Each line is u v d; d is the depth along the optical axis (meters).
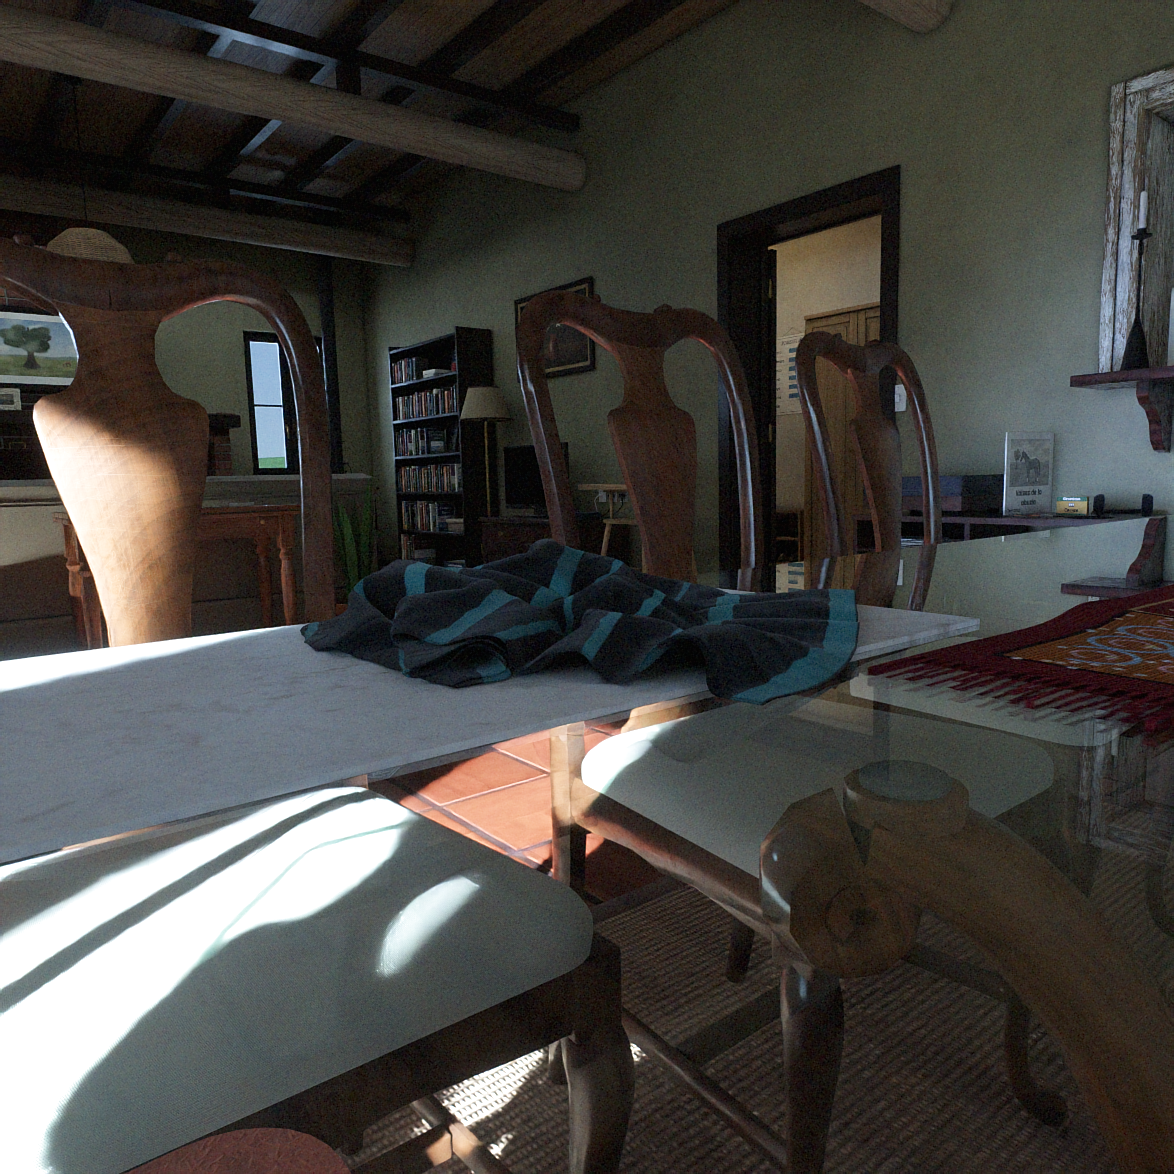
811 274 6.882
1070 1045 0.269
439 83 4.934
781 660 0.333
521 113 5.304
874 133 3.945
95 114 5.627
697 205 4.832
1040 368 3.478
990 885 0.260
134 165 6.117
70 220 6.475
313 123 4.523
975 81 3.567
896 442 1.591
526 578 0.484
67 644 3.634
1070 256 3.349
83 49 3.825
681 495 1.187
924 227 3.802
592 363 5.657
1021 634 0.399
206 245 7.414
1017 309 3.525
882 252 3.957
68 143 6.087
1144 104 3.082
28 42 3.711
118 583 0.823
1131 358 3.078
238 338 7.638
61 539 3.574
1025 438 3.344
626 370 1.158
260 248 7.689
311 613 0.932
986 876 0.260
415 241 7.391
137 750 0.260
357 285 8.265
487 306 6.611
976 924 0.263
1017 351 3.542
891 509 1.559
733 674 0.320
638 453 1.145
